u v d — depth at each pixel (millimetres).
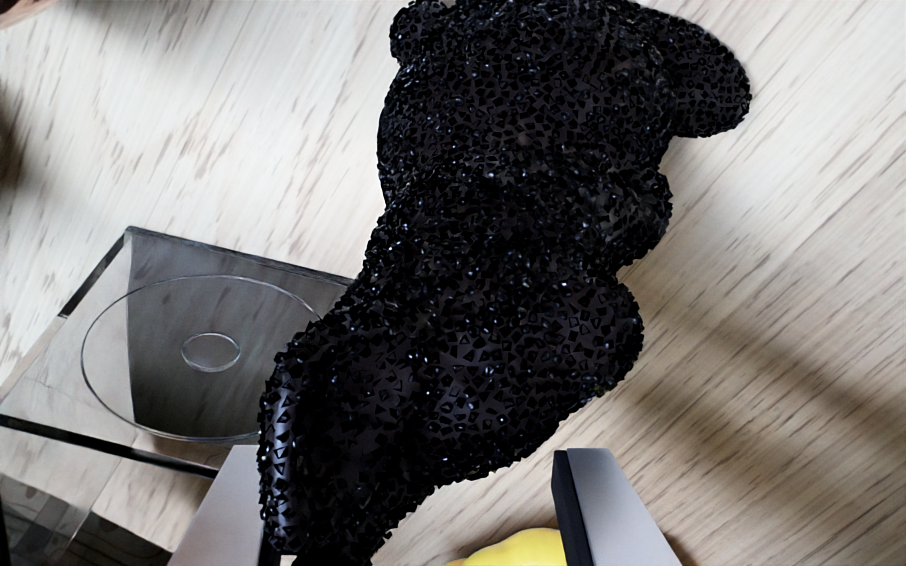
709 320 285
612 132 204
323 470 151
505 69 203
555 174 193
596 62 205
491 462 172
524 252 175
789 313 279
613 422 312
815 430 299
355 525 153
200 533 156
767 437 304
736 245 271
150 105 281
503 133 196
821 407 294
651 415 308
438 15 231
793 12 235
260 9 259
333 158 279
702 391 299
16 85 286
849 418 294
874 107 243
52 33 275
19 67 282
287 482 142
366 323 153
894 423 292
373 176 280
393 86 223
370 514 167
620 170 209
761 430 303
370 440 157
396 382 159
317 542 146
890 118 244
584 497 167
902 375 283
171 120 282
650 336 292
